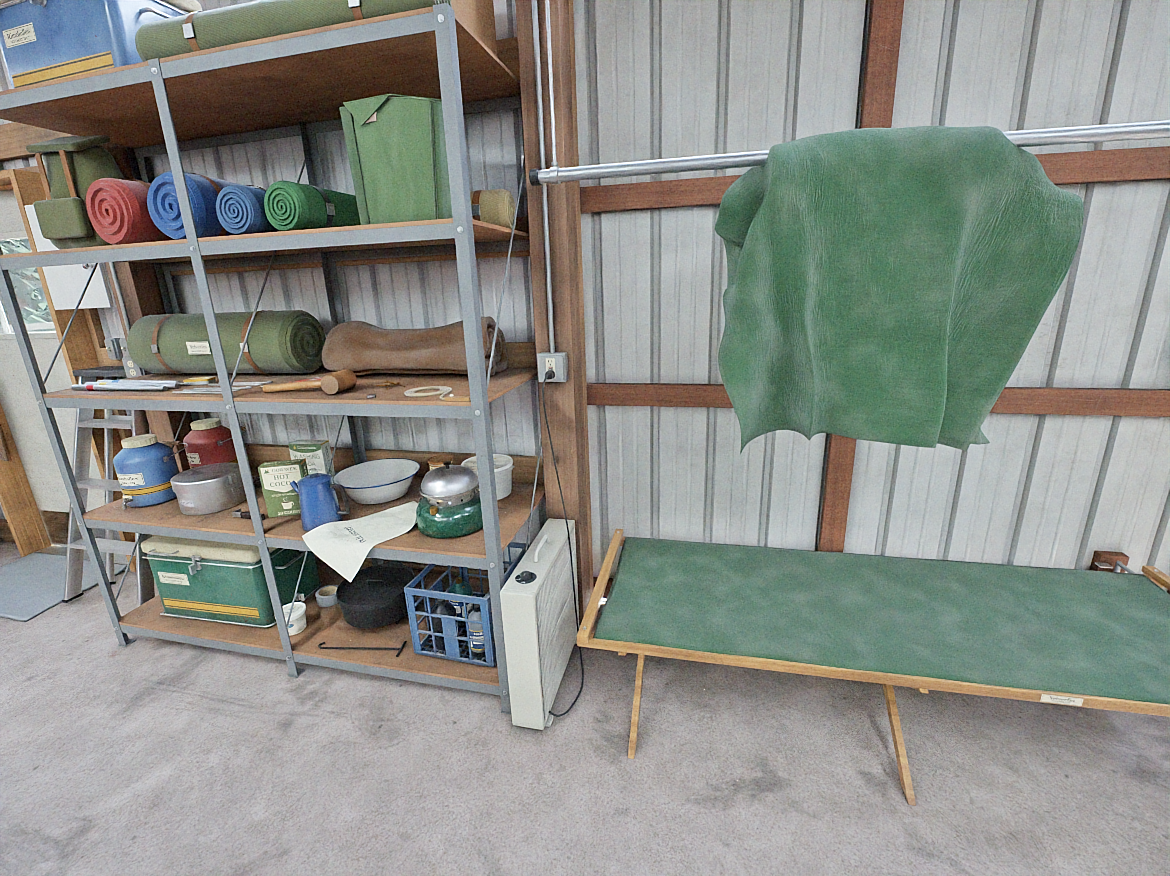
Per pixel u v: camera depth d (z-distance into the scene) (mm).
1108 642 1421
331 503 1827
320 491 1792
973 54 1556
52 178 1752
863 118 1637
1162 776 1445
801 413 1293
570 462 1972
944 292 1123
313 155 2004
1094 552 1869
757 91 1714
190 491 1943
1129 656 1361
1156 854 1250
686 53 1729
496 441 2219
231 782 1545
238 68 1461
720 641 1477
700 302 1945
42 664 2072
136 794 1511
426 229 1362
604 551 2360
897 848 1301
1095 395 1702
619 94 1810
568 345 1845
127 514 2008
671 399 2035
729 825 1377
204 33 1394
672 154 1826
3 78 2291
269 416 2472
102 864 1319
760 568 1857
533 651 1597
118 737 1714
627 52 1768
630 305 2007
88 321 2508
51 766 1608
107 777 1568
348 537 1750
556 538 1880
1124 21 1460
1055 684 1268
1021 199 1106
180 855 1340
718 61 1724
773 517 2115
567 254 1756
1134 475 1774
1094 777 1455
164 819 1436
